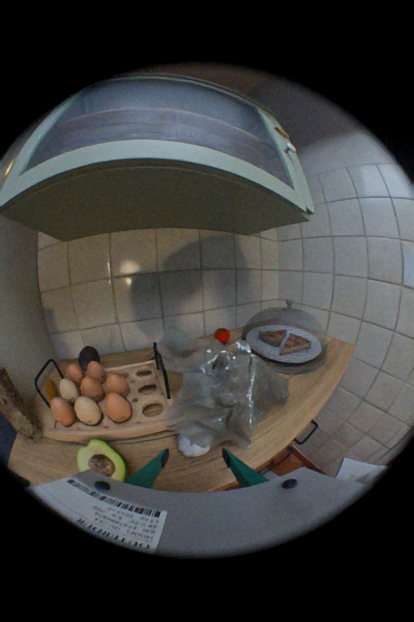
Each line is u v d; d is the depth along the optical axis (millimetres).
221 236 492
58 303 323
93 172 92
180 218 341
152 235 404
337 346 335
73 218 187
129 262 397
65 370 294
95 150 67
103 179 116
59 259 295
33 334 228
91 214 205
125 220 292
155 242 414
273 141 159
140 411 179
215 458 127
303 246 479
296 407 187
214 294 534
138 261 408
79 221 212
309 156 231
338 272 354
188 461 124
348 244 282
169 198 223
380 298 197
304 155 248
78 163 66
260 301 639
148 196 202
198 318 531
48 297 302
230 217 340
